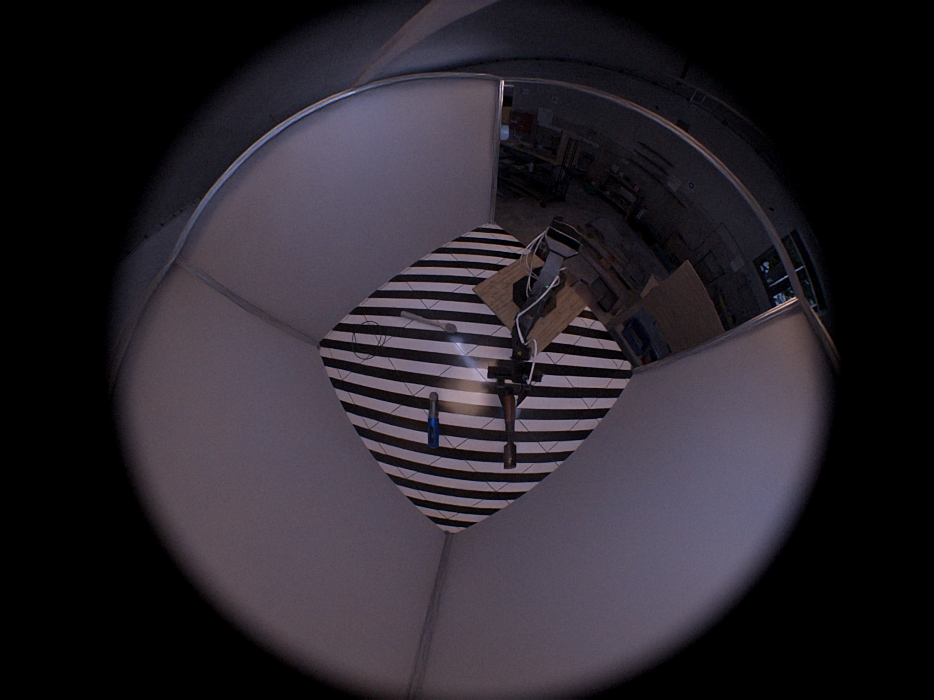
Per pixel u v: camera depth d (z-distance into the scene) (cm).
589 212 227.4
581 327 82.9
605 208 237.8
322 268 55.2
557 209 223.0
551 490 53.6
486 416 73.6
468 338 82.0
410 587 17.2
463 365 79.1
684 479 12.6
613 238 189.0
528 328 49.3
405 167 43.5
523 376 42.3
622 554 10.1
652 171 110.7
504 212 216.1
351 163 29.3
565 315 82.8
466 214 85.4
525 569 21.5
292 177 18.1
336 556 13.8
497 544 38.5
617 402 70.6
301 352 63.7
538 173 194.2
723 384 14.8
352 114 12.8
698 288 46.9
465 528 58.6
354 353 80.5
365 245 63.4
